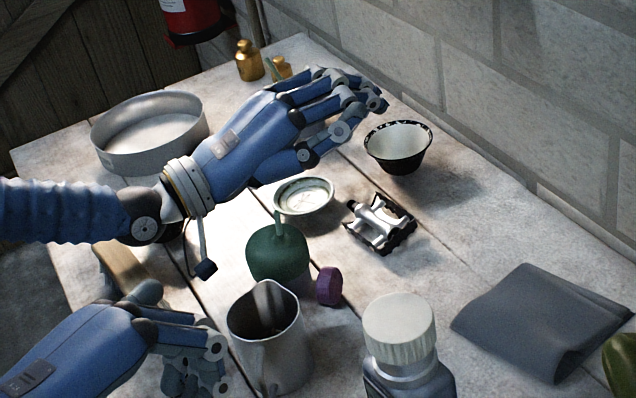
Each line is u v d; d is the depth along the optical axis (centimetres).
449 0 114.0
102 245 112.8
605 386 86.3
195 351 70.6
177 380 78.0
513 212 111.1
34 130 259.9
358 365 94.9
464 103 122.6
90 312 70.2
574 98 97.7
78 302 113.9
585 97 95.7
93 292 115.0
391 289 103.8
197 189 105.4
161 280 114.2
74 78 257.6
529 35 100.4
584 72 93.9
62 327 69.9
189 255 117.5
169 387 77.8
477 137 124.2
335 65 154.9
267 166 105.2
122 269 107.7
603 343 90.5
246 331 95.7
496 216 111.0
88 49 255.2
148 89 271.0
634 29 84.1
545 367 86.5
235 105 150.1
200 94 156.4
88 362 64.1
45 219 98.3
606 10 86.7
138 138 146.7
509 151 116.8
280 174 105.9
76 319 70.2
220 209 125.0
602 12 87.3
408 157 116.6
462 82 120.5
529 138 110.6
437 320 98.1
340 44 157.5
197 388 76.2
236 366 98.6
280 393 92.9
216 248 117.5
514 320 91.9
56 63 252.7
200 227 106.1
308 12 164.8
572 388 86.6
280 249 100.8
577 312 93.8
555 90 100.5
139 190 105.5
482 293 100.0
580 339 90.5
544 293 97.1
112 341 65.4
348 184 123.7
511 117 112.4
